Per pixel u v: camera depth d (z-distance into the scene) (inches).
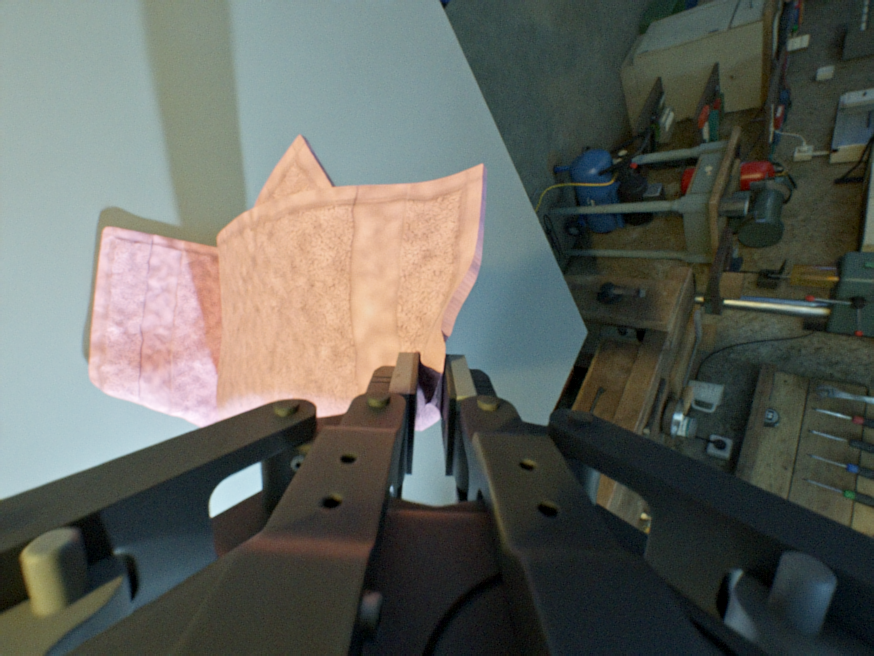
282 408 2.94
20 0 10.14
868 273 49.11
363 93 18.05
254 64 14.57
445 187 6.11
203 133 13.73
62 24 10.79
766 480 53.06
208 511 2.36
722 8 93.68
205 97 13.60
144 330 13.14
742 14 87.18
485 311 27.36
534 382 34.04
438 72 21.11
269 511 2.98
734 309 66.52
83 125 11.46
